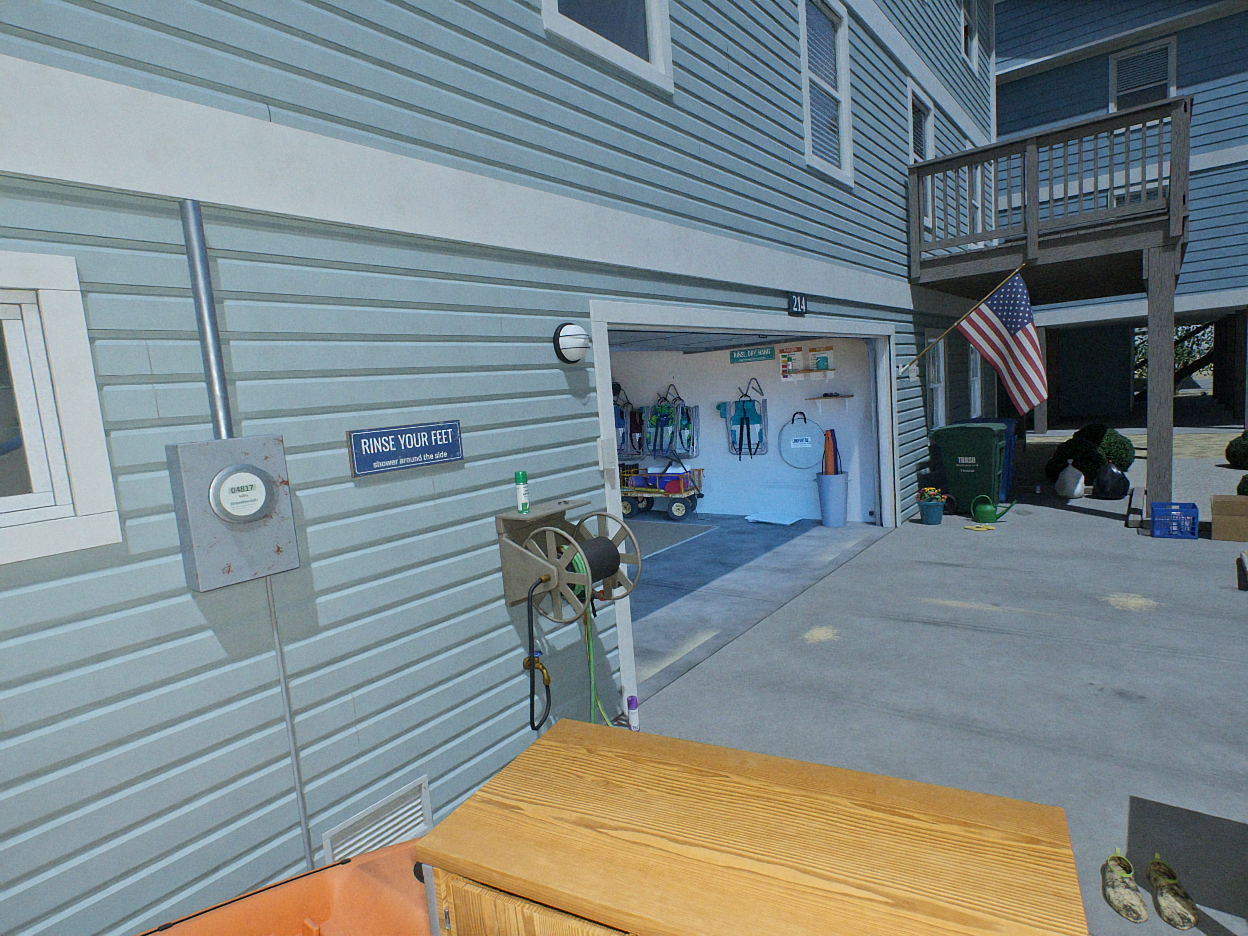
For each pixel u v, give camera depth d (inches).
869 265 268.94
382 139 100.42
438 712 108.94
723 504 361.67
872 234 271.56
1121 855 94.39
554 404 129.34
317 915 80.09
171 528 79.25
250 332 86.57
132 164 75.14
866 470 312.22
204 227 81.73
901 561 246.49
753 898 40.78
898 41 293.09
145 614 77.29
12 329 68.51
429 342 107.52
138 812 76.89
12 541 67.63
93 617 73.90
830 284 234.75
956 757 121.07
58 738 71.24
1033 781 112.44
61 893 71.52
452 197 109.13
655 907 40.70
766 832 46.62
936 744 125.74
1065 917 37.55
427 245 107.23
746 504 353.14
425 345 106.53
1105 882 88.56
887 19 281.12
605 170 141.29
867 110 266.38
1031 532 272.49
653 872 43.66
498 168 118.29
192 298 81.14
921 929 37.53
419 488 105.82
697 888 41.96
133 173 75.22
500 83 118.30
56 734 71.11
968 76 404.16
